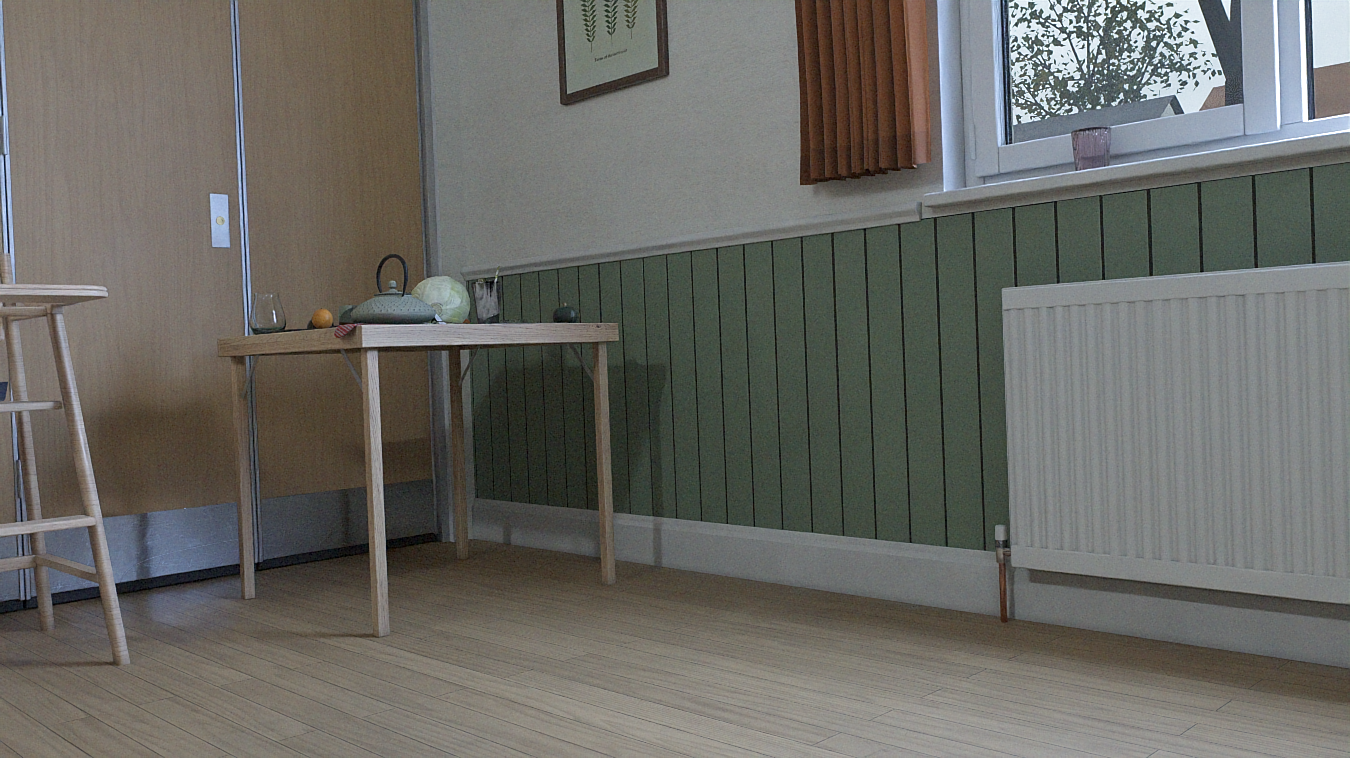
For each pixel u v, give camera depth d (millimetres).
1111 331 2217
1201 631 2191
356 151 3679
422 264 3848
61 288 2185
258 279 3438
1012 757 1643
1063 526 2302
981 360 2522
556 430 3593
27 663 2419
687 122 3144
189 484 3281
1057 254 2387
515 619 2654
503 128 3740
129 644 2556
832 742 1736
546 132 3582
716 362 3092
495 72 3759
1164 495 2155
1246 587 2056
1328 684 1925
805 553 2878
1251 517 2049
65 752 1830
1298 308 1982
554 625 2578
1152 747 1661
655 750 1731
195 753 1800
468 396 3915
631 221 3320
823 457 2845
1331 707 1807
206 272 3326
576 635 2476
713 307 3092
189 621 2771
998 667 2104
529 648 2380
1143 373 2174
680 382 3193
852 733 1773
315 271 3570
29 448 2661
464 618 2686
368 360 2518
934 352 2606
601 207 3411
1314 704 1825
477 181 3855
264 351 2818
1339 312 1935
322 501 3572
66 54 3067
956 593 2572
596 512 3464
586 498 3503
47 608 2721
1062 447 2297
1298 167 2060
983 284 2511
